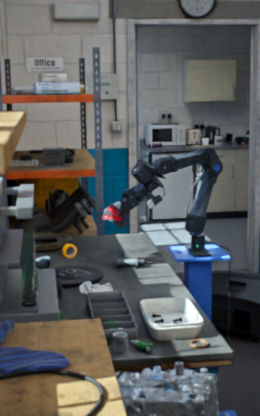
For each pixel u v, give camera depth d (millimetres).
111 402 838
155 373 1456
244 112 8359
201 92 7929
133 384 1401
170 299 2069
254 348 4052
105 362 962
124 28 5136
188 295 2251
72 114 5208
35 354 978
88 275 2448
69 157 3485
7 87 4113
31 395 860
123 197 2647
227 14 5218
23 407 827
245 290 4140
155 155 7736
